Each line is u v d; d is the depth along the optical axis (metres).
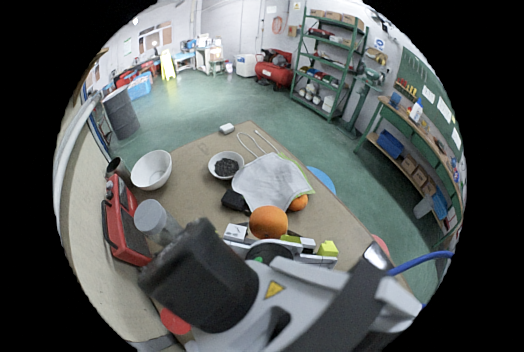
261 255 0.137
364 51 1.289
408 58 0.717
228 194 0.417
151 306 0.240
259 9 1.976
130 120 1.633
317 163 1.604
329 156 1.691
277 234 0.227
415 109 0.928
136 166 0.413
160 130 1.814
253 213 0.245
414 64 0.689
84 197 0.188
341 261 0.349
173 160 0.516
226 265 0.064
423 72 0.618
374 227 1.186
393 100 0.984
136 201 0.391
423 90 0.828
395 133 1.612
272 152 0.563
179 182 0.463
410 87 1.014
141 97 2.666
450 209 0.860
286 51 2.393
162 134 1.760
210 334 0.052
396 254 1.004
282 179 0.472
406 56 0.725
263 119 2.029
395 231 1.152
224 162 0.503
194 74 3.454
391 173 1.649
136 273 0.284
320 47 1.821
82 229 0.143
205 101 2.318
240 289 0.062
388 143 1.551
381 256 0.340
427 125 0.917
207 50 2.777
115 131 1.556
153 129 1.831
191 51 3.669
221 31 3.413
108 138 1.743
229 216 0.411
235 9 2.366
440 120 0.767
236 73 3.412
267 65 2.575
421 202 1.167
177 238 0.080
